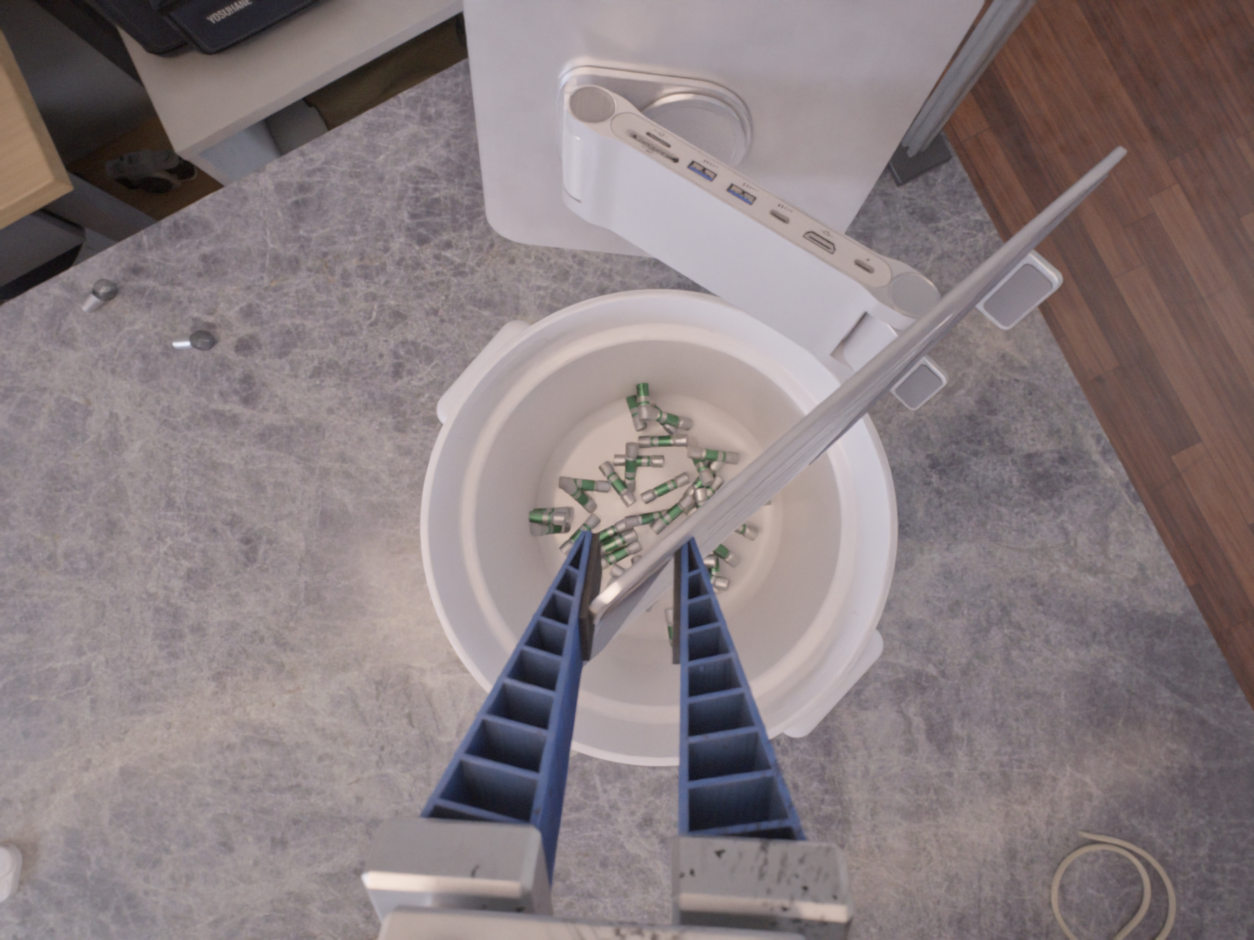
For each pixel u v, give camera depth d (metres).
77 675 0.839
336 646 0.817
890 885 0.764
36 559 0.847
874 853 0.766
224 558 0.830
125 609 0.837
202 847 0.821
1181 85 1.514
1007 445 0.769
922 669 0.768
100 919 0.828
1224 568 1.479
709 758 0.144
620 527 0.781
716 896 0.113
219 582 0.829
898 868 0.764
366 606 0.815
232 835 0.819
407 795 0.805
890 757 0.768
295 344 0.831
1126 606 0.755
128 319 0.847
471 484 0.577
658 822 0.784
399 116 0.830
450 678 0.806
